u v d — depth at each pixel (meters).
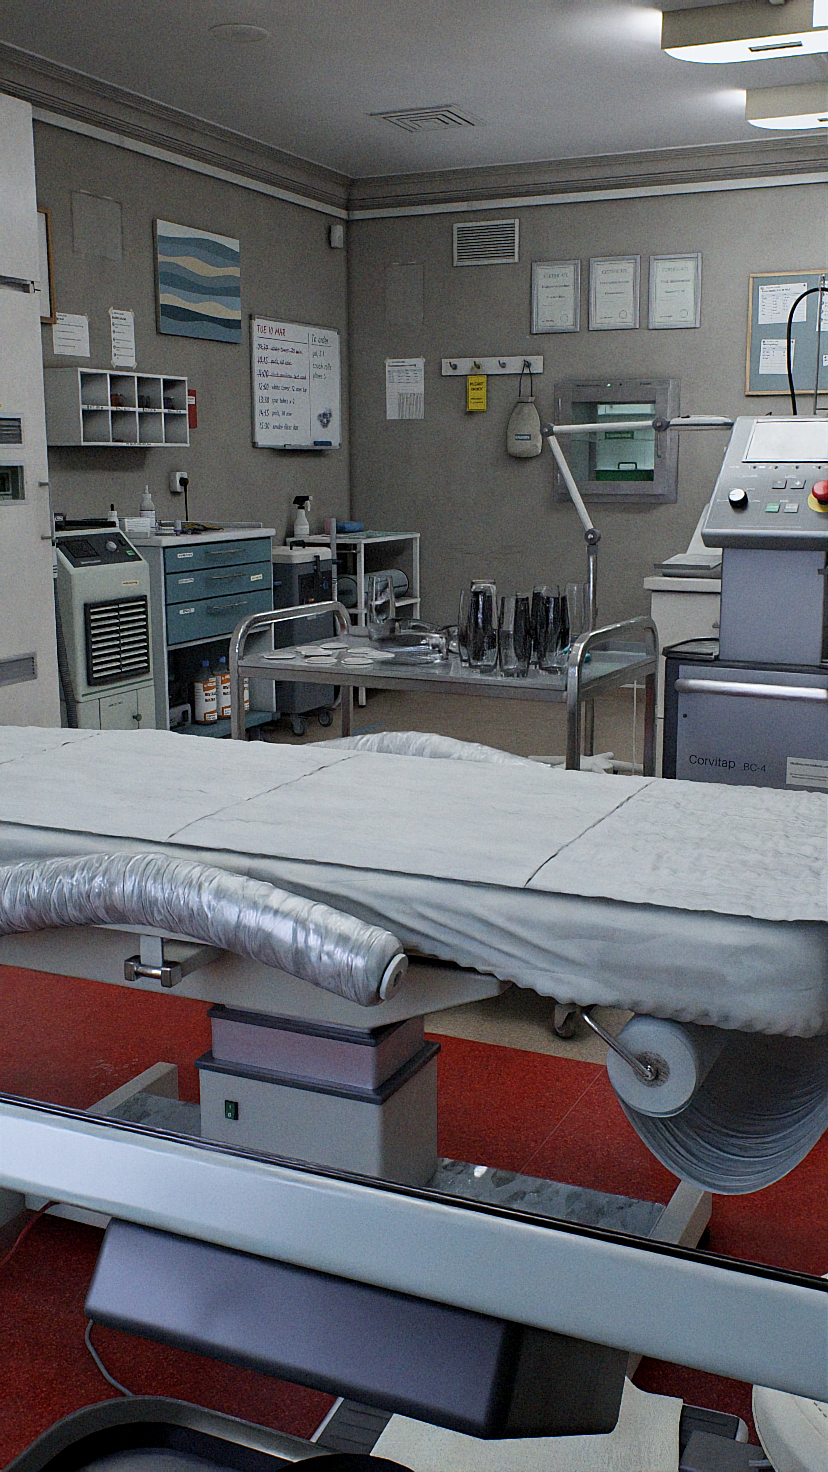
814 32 4.283
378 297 7.157
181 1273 0.306
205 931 1.637
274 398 6.625
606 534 6.874
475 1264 0.238
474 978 1.687
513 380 6.938
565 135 6.112
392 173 6.911
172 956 1.736
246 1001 1.831
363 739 2.382
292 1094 2.004
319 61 4.965
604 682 2.890
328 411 7.108
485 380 6.953
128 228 5.553
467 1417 0.274
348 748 2.387
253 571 5.552
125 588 4.790
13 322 4.129
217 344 6.179
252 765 2.174
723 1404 1.783
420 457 7.209
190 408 5.909
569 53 4.876
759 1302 0.220
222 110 5.657
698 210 6.442
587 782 2.053
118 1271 0.311
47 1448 0.466
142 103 5.450
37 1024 2.991
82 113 5.240
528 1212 0.253
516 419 6.902
